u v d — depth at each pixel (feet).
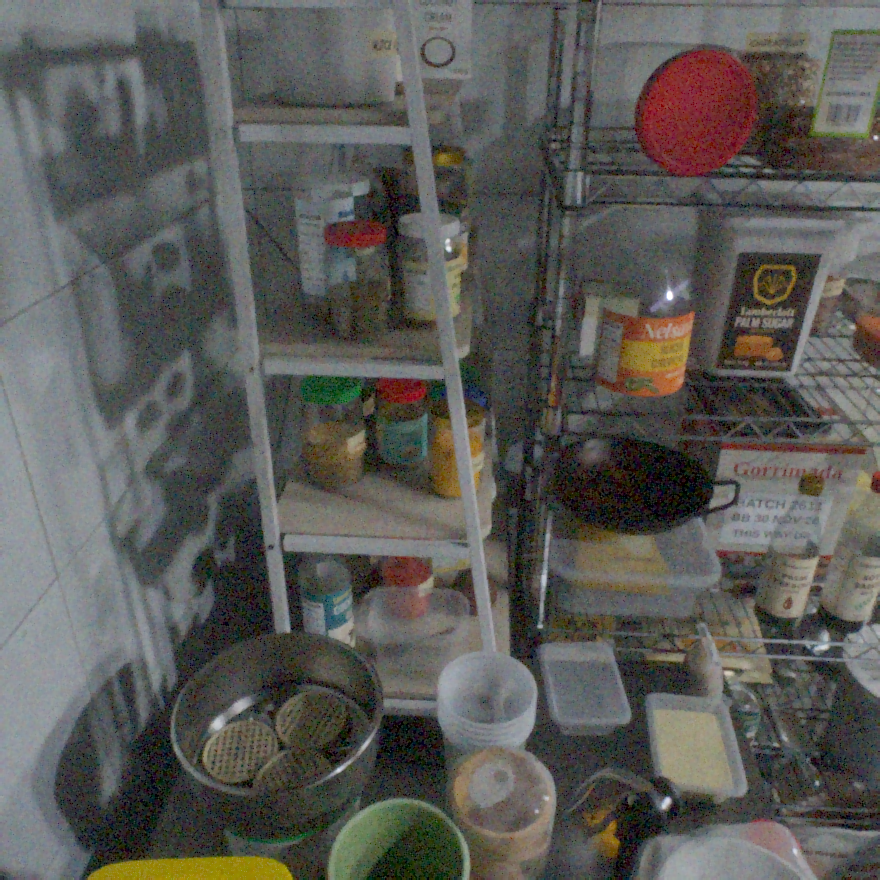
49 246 2.782
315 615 3.288
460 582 3.751
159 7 3.616
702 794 3.166
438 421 3.023
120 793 3.517
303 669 3.118
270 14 2.286
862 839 4.790
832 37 2.691
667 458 4.431
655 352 3.246
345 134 2.269
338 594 3.259
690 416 3.337
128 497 3.484
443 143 4.434
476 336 4.576
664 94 2.665
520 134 4.386
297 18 2.234
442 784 3.287
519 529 4.740
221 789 2.423
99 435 3.195
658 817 2.627
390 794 3.242
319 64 2.287
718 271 3.485
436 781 3.300
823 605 3.963
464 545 2.969
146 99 3.516
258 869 2.152
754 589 4.142
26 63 2.605
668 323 3.191
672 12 4.058
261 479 2.856
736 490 3.934
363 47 2.293
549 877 2.932
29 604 2.740
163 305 3.787
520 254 4.709
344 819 2.798
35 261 2.700
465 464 2.773
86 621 3.146
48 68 2.735
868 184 4.401
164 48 3.687
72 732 3.066
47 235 2.767
